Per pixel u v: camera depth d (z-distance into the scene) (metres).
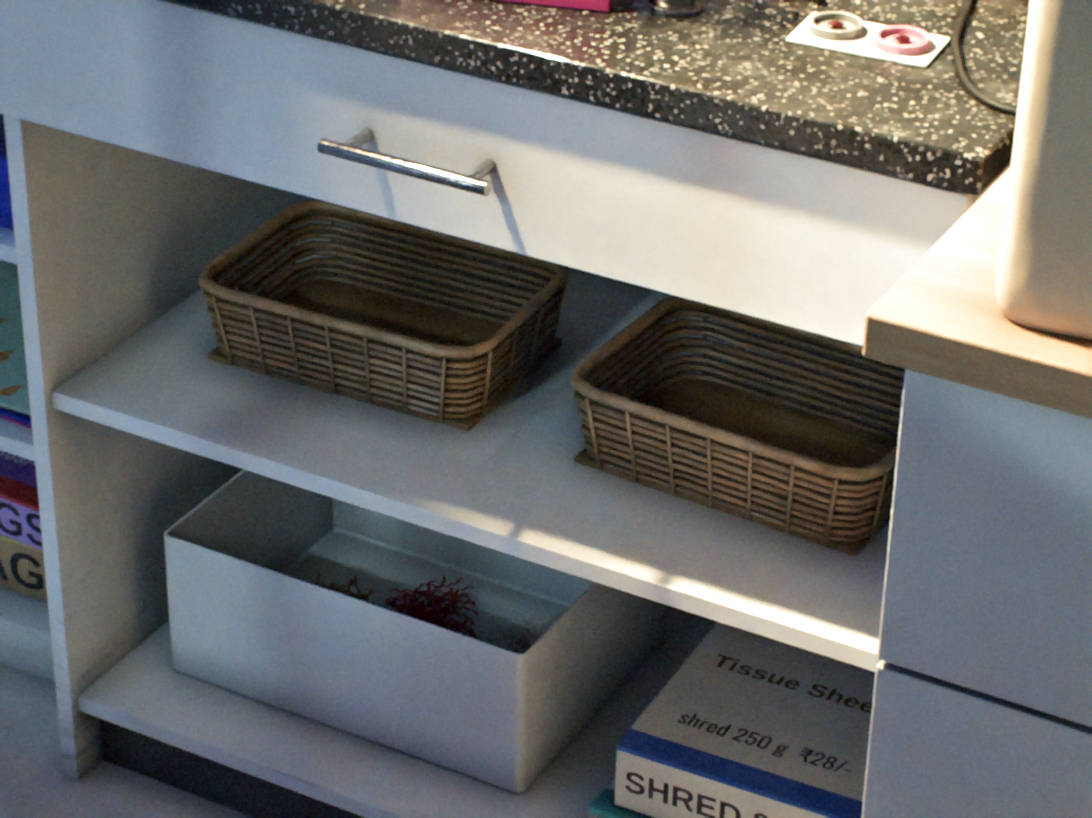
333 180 2.196
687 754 2.461
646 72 2.007
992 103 1.961
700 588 2.256
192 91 2.226
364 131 2.149
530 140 2.084
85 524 2.618
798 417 2.486
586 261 2.110
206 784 2.697
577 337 2.619
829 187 1.974
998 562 1.754
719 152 2.007
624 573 2.273
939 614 1.795
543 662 2.526
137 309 2.600
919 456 1.747
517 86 2.069
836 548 2.308
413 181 2.157
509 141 2.094
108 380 2.529
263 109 2.198
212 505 2.709
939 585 1.785
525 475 2.402
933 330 1.678
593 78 2.019
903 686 1.836
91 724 2.723
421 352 2.431
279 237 2.786
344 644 2.588
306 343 2.491
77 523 2.606
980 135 1.925
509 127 2.088
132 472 2.667
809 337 2.465
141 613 2.750
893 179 1.946
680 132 2.015
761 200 2.007
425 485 2.384
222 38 2.186
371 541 2.926
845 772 2.444
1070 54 1.583
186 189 2.619
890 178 1.947
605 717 2.673
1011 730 1.809
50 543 2.589
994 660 1.790
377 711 2.607
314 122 2.179
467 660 2.519
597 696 2.666
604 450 2.392
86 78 2.276
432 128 2.124
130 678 2.712
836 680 2.563
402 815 2.537
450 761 2.589
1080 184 1.620
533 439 2.455
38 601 2.890
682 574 2.273
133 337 2.600
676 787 2.460
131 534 2.695
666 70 2.011
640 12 2.106
